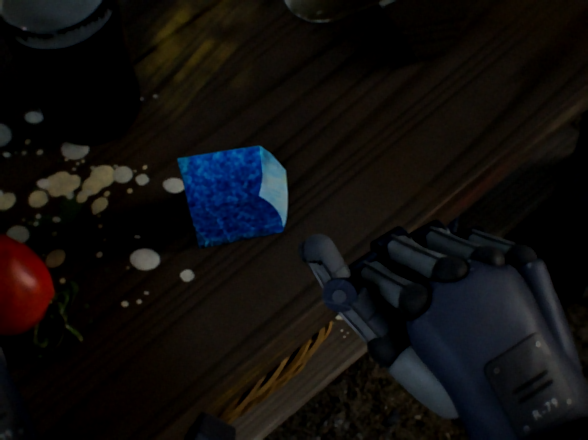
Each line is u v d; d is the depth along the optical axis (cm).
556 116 85.6
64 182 84.0
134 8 89.5
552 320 64.1
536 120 84.6
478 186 84.7
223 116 85.6
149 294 80.5
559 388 62.7
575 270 151.3
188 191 78.1
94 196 83.5
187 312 79.9
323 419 151.4
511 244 65.2
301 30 88.2
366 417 151.2
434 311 61.8
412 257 64.9
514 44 87.1
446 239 66.1
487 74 86.2
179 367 78.5
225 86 86.6
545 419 62.3
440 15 82.3
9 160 84.9
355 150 84.2
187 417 77.7
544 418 62.3
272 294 80.2
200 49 87.9
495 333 62.1
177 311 80.0
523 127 84.4
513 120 84.6
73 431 77.0
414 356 63.0
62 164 84.6
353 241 81.5
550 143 142.7
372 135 84.6
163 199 83.3
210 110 85.9
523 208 139.5
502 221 139.0
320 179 83.4
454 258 62.9
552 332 64.1
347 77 86.5
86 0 76.1
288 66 87.1
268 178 79.0
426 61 86.8
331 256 63.2
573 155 134.2
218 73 87.0
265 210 79.6
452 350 61.7
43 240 82.4
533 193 140.2
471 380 61.9
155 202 83.2
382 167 83.6
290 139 84.7
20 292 75.0
